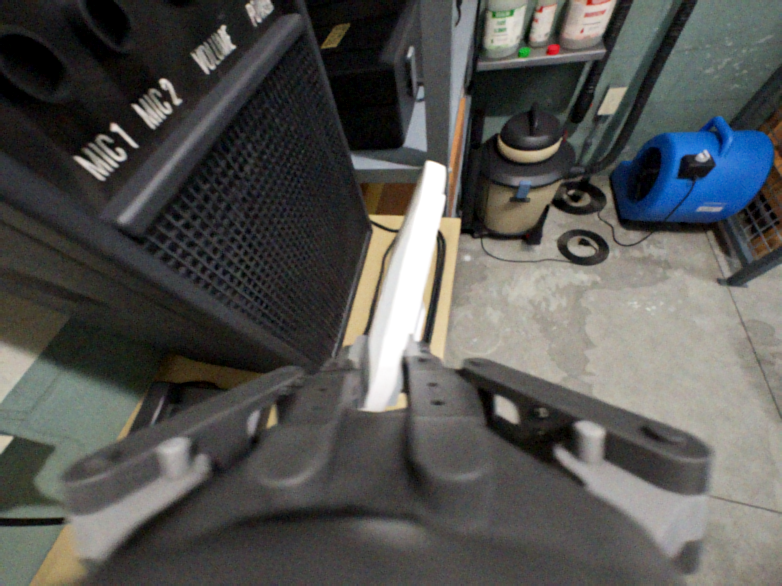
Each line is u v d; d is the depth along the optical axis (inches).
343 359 4.04
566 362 46.49
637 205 51.76
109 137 5.47
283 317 10.67
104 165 5.43
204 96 7.37
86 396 15.07
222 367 17.72
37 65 4.47
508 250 59.61
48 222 4.26
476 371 3.51
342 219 16.52
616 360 45.28
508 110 57.76
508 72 52.16
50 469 13.97
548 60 43.44
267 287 10.38
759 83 45.71
